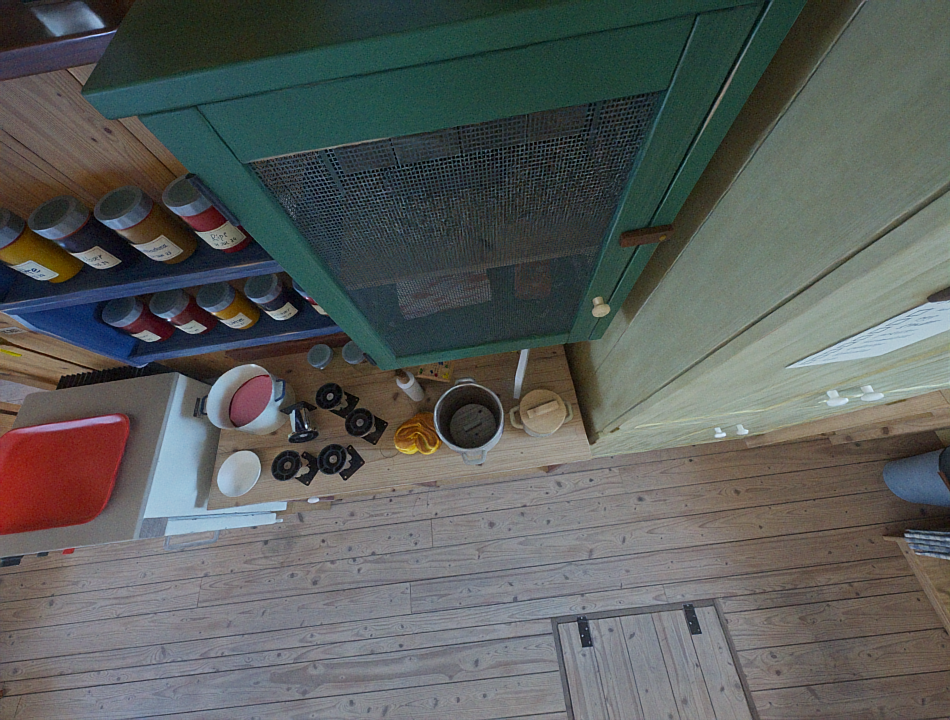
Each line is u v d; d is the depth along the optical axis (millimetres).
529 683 1440
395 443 994
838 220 270
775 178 319
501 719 1403
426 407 1069
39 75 436
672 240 492
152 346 843
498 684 1448
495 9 196
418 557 1668
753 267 358
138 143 528
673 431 1107
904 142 224
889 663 1361
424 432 995
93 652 1637
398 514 1755
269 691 1513
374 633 1561
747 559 1540
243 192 287
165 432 973
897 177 230
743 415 915
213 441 1132
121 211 514
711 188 401
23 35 282
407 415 1065
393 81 227
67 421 964
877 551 1507
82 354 1061
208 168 265
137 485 899
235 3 233
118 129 506
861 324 382
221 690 1530
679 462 1728
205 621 1645
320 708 1472
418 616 1572
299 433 998
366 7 212
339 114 242
